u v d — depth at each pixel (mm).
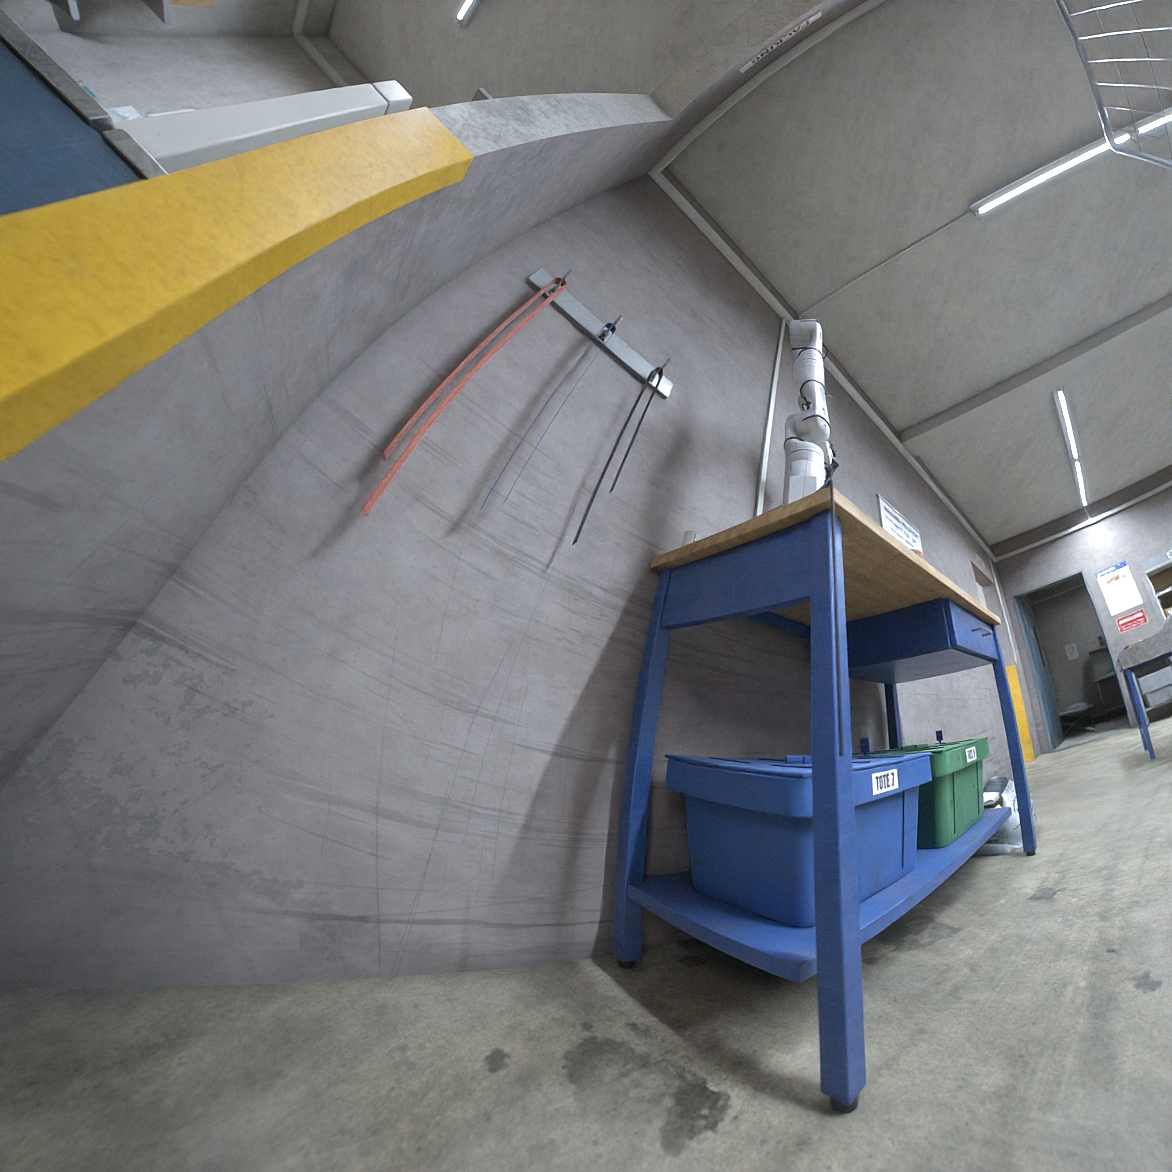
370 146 217
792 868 339
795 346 1259
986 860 719
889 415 3281
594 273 1094
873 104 1679
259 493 192
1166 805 634
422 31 866
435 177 327
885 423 3200
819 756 383
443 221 437
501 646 477
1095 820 776
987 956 253
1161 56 1243
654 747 603
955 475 3914
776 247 2253
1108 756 1795
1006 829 816
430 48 966
